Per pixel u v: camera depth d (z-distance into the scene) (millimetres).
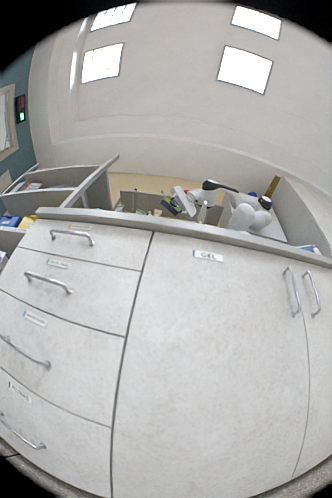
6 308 250
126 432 182
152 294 362
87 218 450
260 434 193
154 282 380
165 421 210
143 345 295
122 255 409
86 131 1455
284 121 1298
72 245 401
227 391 258
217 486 98
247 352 312
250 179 1769
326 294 439
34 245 377
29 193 724
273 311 378
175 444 180
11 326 232
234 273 429
